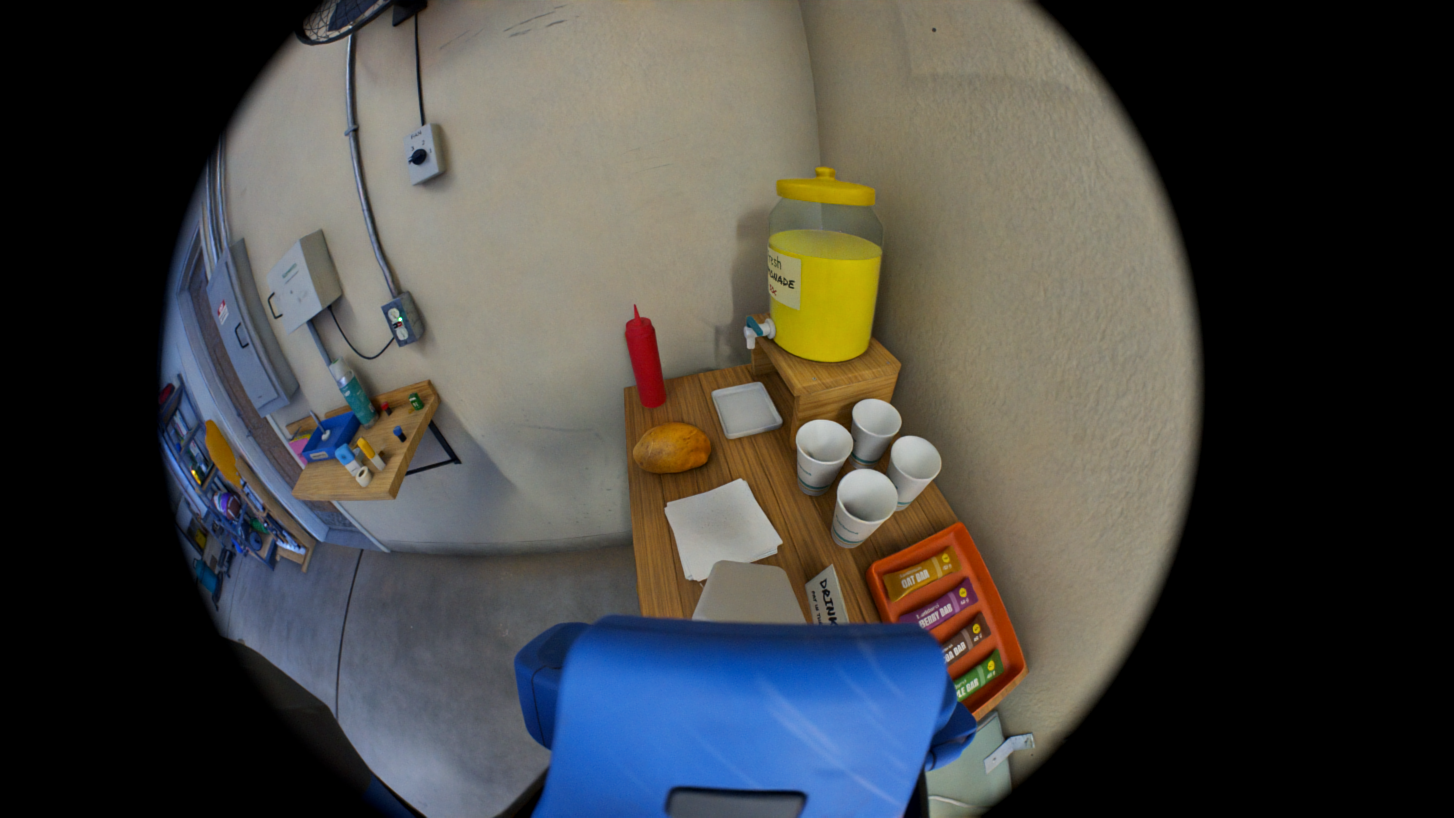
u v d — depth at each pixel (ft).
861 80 1.102
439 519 3.570
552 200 1.836
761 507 1.530
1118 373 0.334
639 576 1.319
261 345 1.369
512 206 1.798
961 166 0.818
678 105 1.585
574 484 3.401
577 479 3.359
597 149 1.693
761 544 1.322
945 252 1.116
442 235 1.778
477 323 2.220
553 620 3.434
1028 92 0.291
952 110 0.696
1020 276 0.730
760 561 1.310
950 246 1.072
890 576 1.077
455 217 1.733
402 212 1.580
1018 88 0.321
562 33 1.133
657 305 2.400
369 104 0.954
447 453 2.883
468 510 3.495
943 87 0.660
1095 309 0.406
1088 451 0.474
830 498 1.498
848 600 1.079
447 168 1.515
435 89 1.126
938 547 1.124
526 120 1.475
